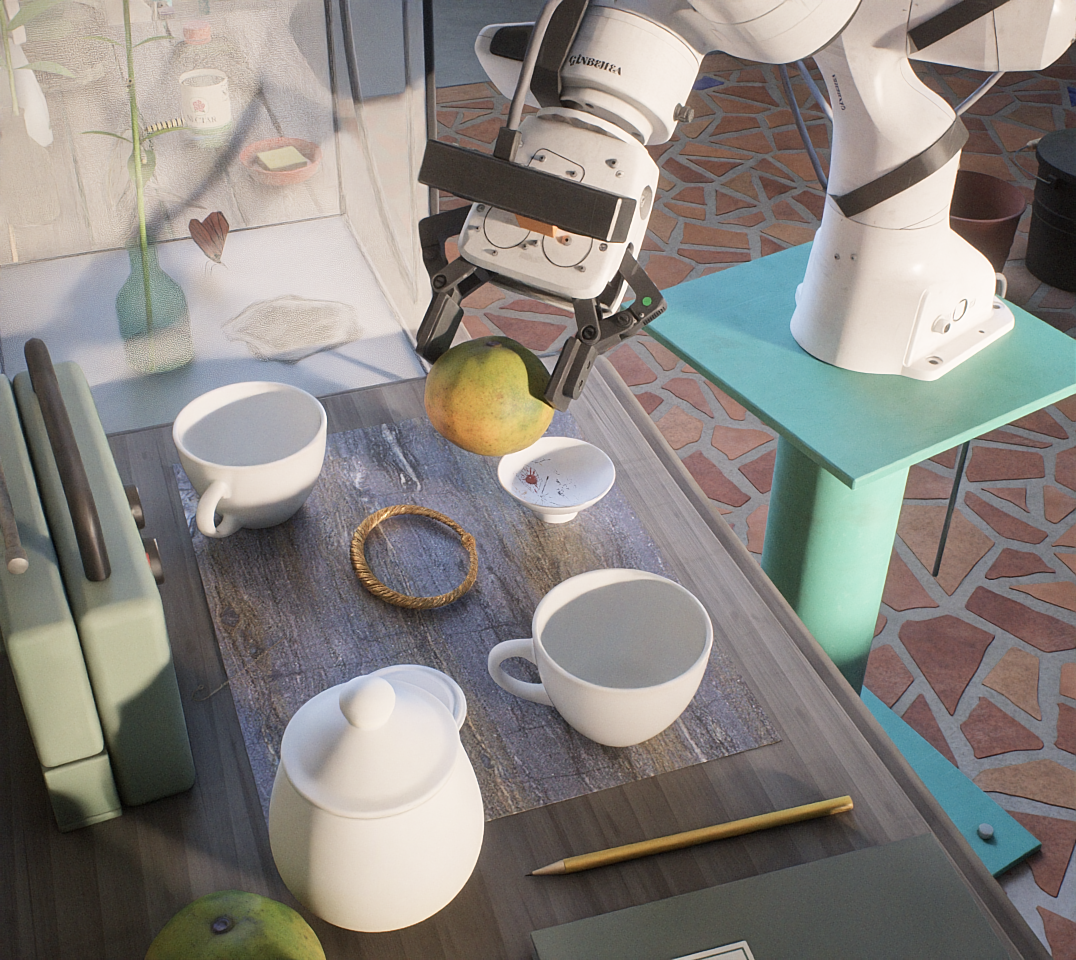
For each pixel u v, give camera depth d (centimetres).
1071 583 216.2
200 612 85.8
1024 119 352.2
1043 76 374.8
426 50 100.8
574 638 80.3
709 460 239.3
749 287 145.6
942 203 126.1
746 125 346.1
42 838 72.5
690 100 357.5
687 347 136.4
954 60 117.1
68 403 79.2
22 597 66.7
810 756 77.6
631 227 85.9
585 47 85.4
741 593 87.9
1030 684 199.4
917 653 203.9
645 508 94.3
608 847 72.6
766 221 307.2
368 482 95.9
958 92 364.7
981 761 188.3
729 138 340.0
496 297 280.1
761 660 83.3
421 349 87.4
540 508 89.4
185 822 73.4
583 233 79.9
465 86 362.3
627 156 85.6
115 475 74.6
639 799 75.1
